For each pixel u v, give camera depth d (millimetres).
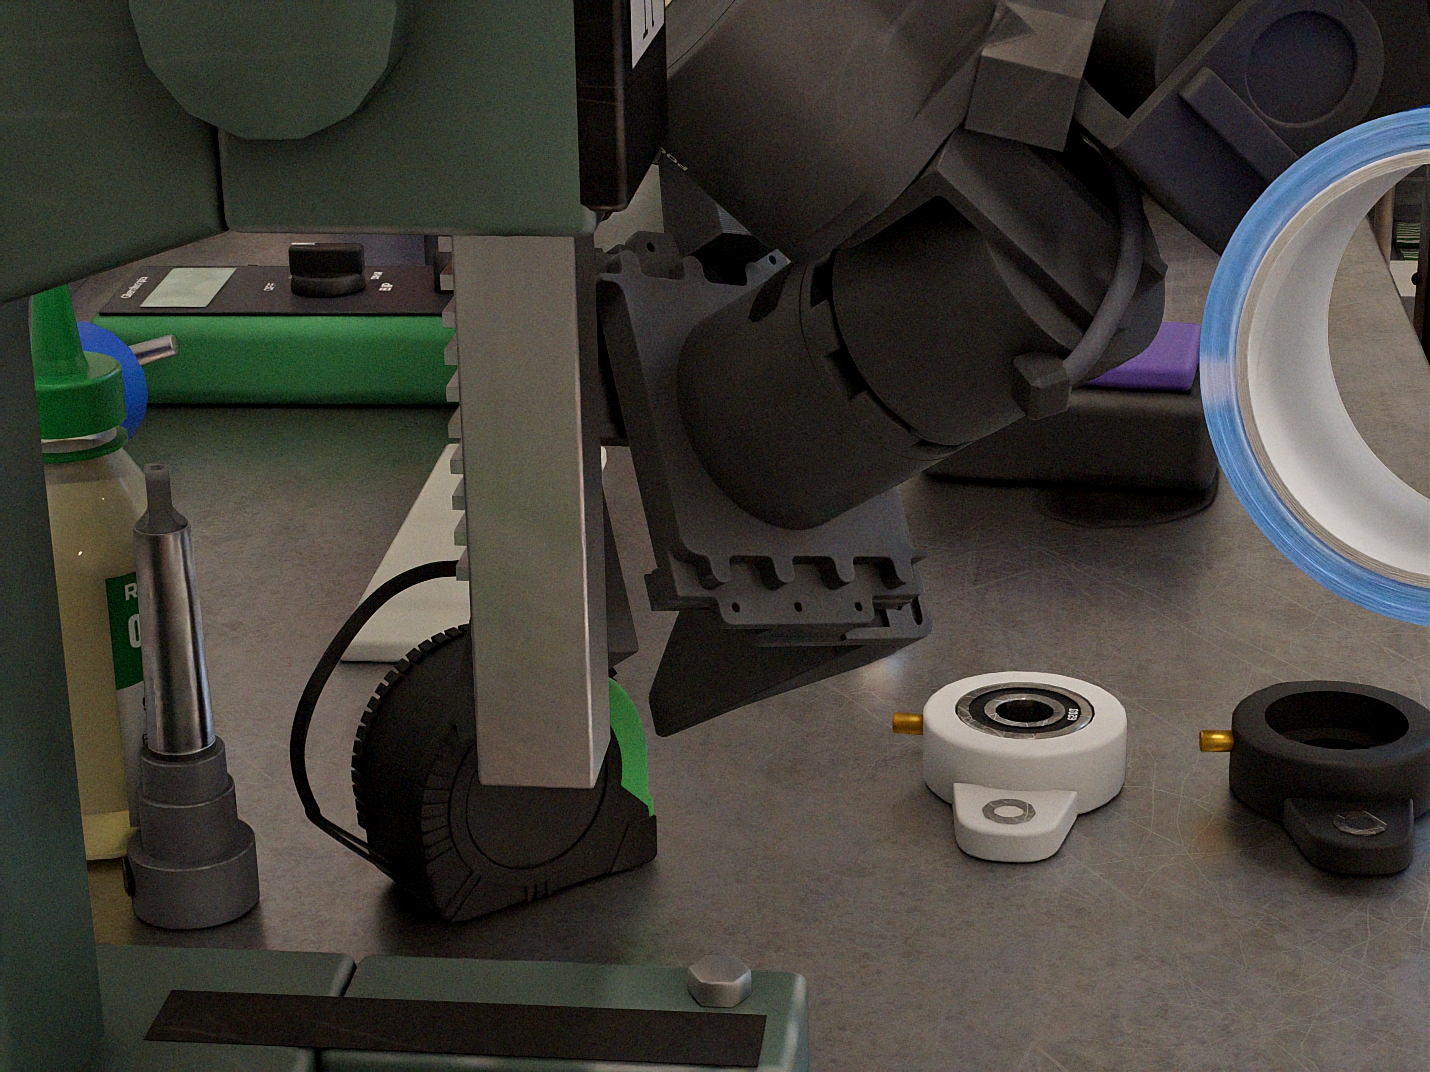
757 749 861
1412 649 924
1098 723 822
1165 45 577
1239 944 744
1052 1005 716
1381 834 780
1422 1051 693
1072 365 592
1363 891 770
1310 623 946
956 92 582
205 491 1087
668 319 671
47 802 612
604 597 582
